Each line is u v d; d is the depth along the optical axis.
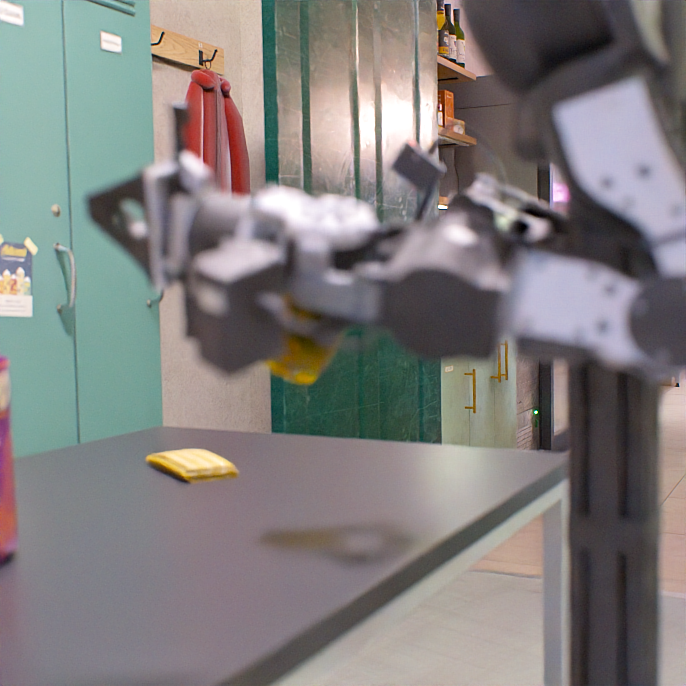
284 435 1.818
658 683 0.812
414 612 2.939
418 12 3.097
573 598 0.785
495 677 2.461
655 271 0.582
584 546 0.777
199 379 3.327
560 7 0.592
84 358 2.164
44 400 2.058
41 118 2.039
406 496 1.309
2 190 1.948
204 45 3.288
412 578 1.024
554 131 0.598
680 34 0.692
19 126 1.986
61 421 2.104
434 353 0.609
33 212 2.023
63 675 0.742
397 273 0.594
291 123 2.461
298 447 1.691
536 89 0.619
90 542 1.112
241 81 3.528
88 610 0.886
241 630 0.829
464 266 0.588
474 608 2.964
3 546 1.016
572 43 0.603
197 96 3.165
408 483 1.389
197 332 0.587
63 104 2.095
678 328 0.563
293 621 0.848
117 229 0.716
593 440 0.769
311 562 1.019
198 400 3.324
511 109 4.858
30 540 1.125
